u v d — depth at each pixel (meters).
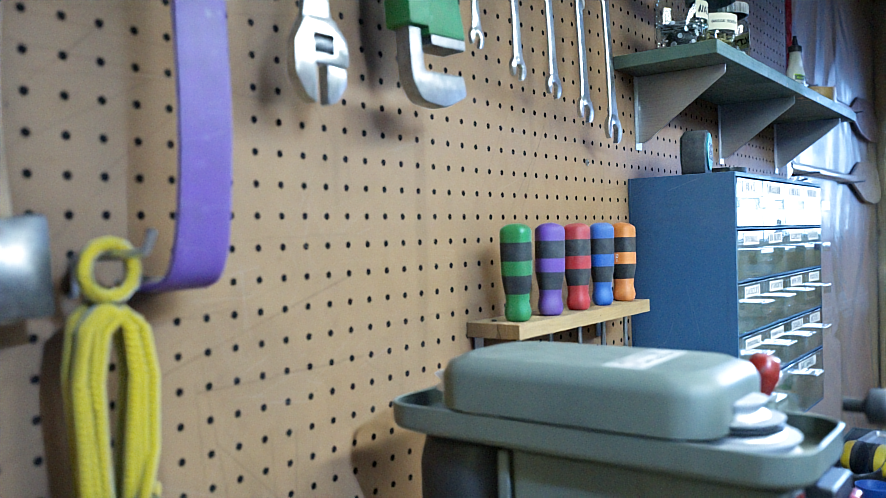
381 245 0.746
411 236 0.781
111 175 0.533
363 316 0.726
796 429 0.573
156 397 0.501
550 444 0.558
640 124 1.204
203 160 0.498
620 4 1.166
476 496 0.619
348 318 0.710
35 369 0.492
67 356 0.468
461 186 0.848
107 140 0.531
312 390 0.675
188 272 0.505
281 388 0.648
